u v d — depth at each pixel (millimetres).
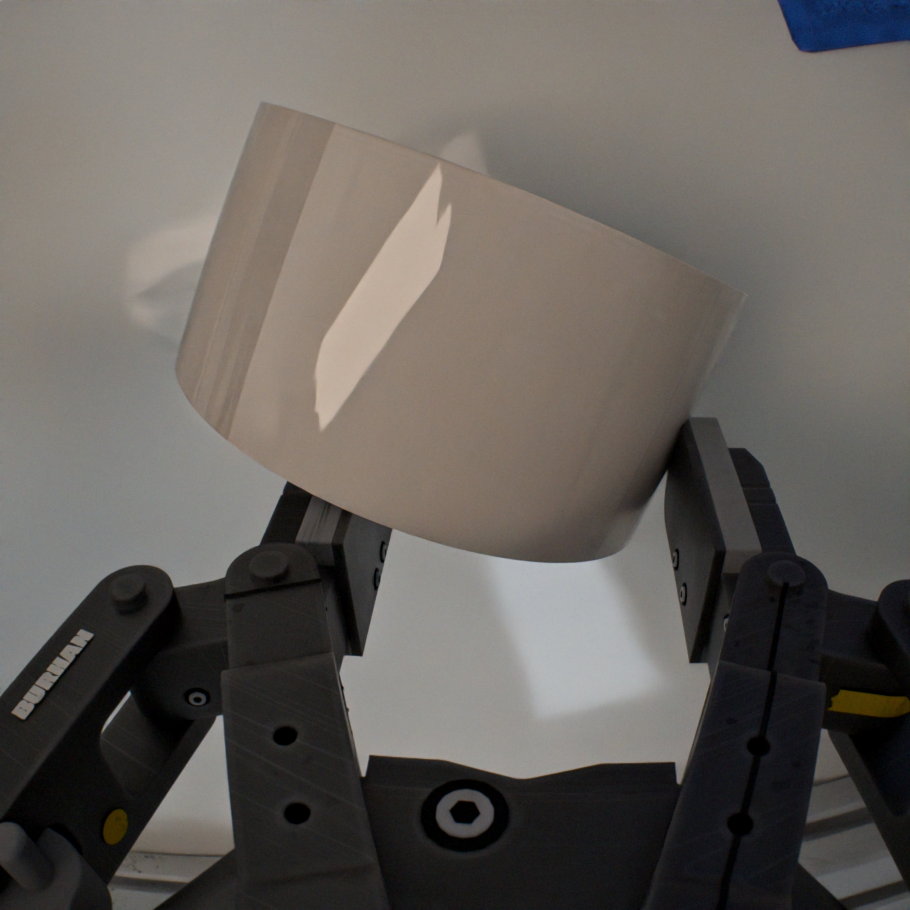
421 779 73
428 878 62
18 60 190
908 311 170
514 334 99
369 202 96
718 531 102
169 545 226
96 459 222
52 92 192
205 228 196
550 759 224
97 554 232
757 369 182
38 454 226
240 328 109
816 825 198
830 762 209
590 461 111
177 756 96
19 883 63
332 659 78
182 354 125
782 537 106
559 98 172
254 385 108
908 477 182
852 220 167
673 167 172
